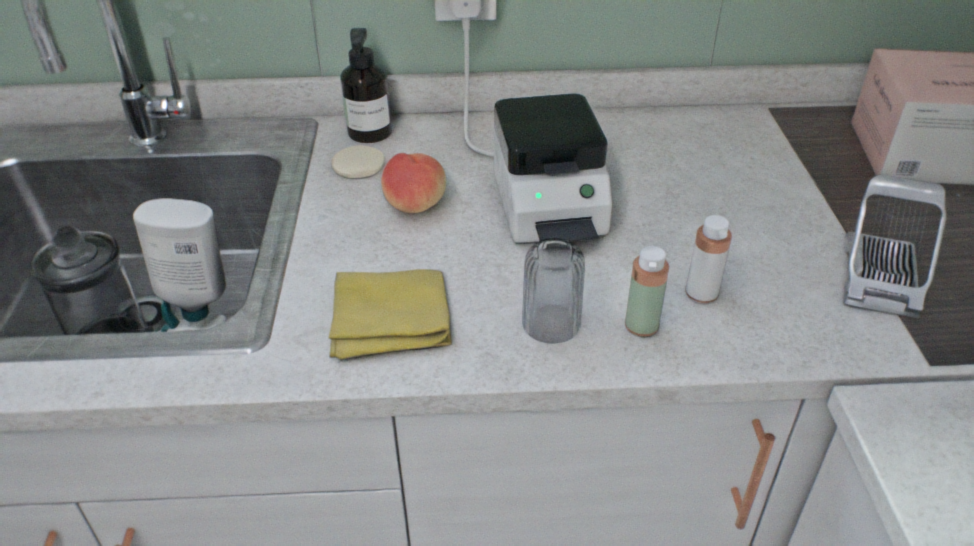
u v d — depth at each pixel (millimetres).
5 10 1154
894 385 840
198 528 996
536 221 998
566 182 993
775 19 1221
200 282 1036
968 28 1246
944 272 974
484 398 839
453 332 902
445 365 864
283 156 1179
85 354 873
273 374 855
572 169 980
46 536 991
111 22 1093
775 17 1219
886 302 914
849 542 859
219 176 1209
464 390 837
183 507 967
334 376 853
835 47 1255
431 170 1033
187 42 1198
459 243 1025
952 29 1246
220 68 1227
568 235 983
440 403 840
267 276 973
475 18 1164
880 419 806
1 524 971
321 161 1172
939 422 803
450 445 917
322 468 932
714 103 1293
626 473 967
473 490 974
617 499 1001
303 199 1100
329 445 906
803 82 1277
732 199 1096
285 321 917
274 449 906
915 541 703
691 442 935
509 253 1009
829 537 907
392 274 949
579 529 1039
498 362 867
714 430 923
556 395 841
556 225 999
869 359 869
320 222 1060
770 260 997
